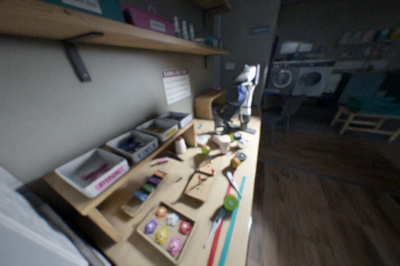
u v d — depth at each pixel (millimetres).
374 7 2832
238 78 564
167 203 443
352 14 3004
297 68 3364
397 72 2869
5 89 278
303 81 3409
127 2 474
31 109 315
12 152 301
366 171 1450
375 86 3019
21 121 305
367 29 3013
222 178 548
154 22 415
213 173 535
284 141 2052
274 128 2460
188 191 476
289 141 2046
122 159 348
